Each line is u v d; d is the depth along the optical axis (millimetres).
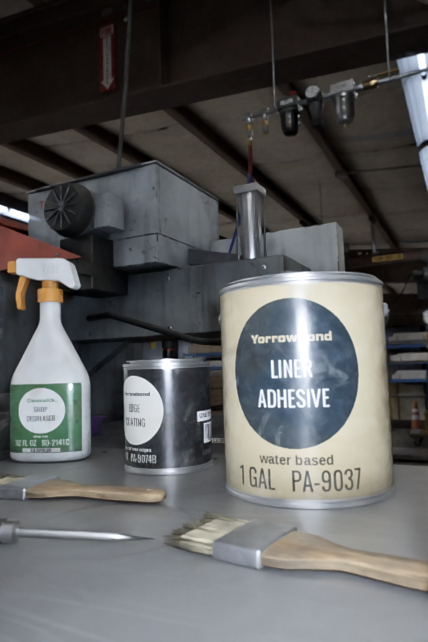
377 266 9132
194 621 234
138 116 4441
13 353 1249
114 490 445
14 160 5823
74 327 1365
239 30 2385
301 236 1323
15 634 227
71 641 220
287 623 229
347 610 240
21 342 1273
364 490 411
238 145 5058
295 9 2263
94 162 5728
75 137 5062
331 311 417
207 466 571
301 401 411
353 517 380
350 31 2143
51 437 640
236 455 446
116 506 431
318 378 412
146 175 1215
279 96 4036
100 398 1531
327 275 419
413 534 339
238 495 441
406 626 224
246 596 257
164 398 552
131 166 1225
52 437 640
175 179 1284
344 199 6702
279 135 4719
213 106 4173
